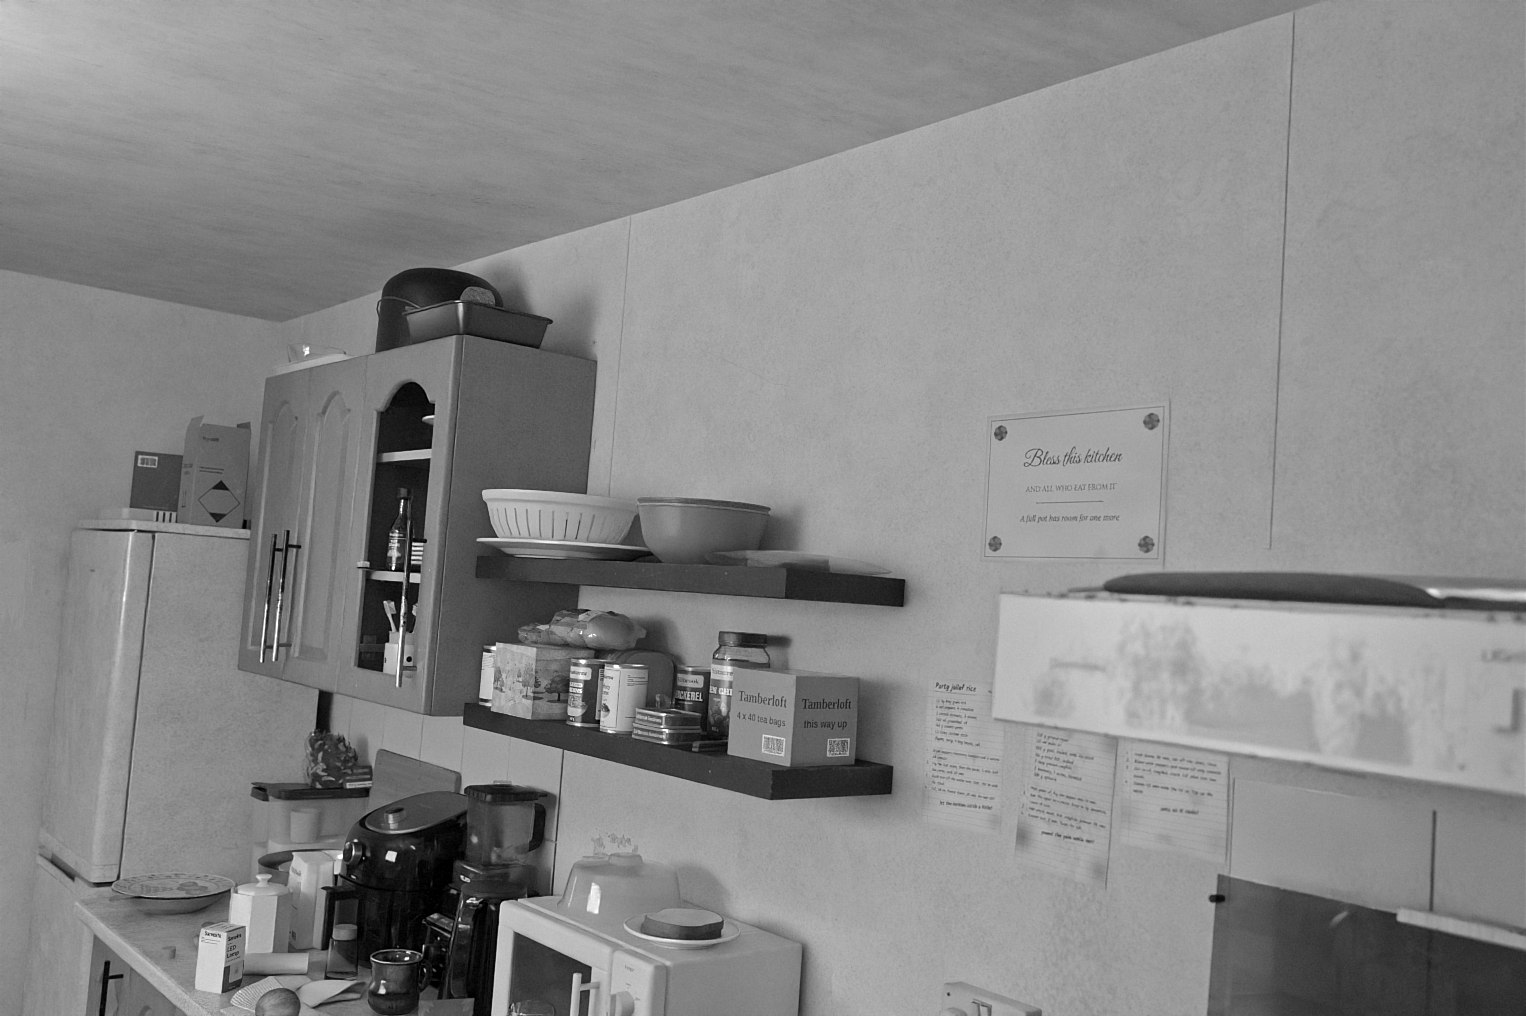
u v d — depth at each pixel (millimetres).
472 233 2964
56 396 3773
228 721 3377
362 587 2784
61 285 3784
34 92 2224
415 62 1997
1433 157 1489
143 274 3624
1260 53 1666
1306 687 1050
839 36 1806
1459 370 1445
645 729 2121
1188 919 1625
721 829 2311
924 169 2094
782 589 1885
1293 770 1543
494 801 2600
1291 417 1587
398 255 3224
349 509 2850
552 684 2352
